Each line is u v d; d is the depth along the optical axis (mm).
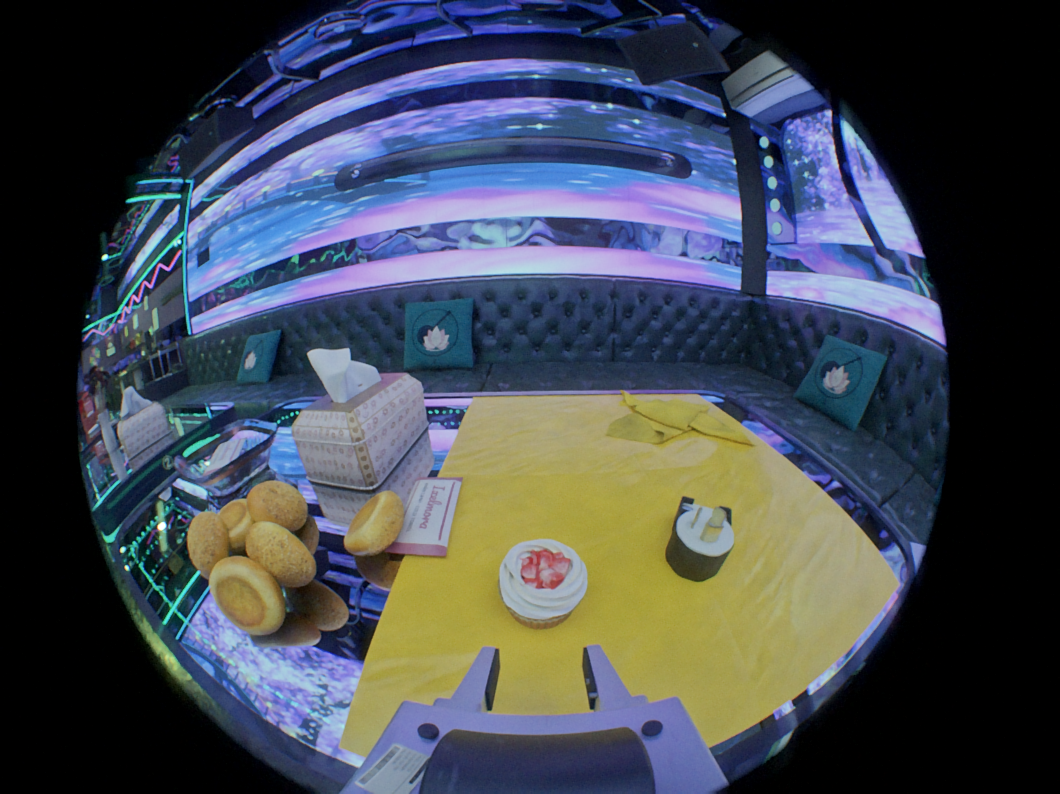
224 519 204
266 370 1604
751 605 152
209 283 1680
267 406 1208
